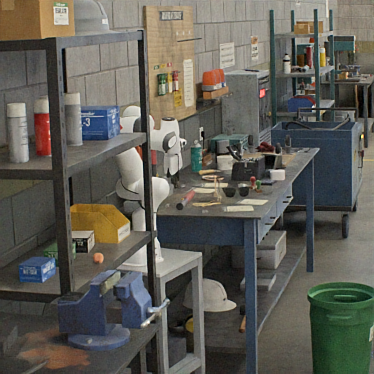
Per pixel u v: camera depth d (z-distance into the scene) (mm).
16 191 3368
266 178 5137
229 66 6789
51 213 3684
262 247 5746
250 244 4230
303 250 6190
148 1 4863
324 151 7123
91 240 3461
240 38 7155
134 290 2529
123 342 2576
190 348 4477
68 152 3173
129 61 4582
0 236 3244
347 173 7104
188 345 4477
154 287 3740
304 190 7230
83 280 3045
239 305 5062
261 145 6111
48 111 3066
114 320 2571
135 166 3882
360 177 7951
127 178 3928
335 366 4252
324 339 4248
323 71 8698
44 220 3618
